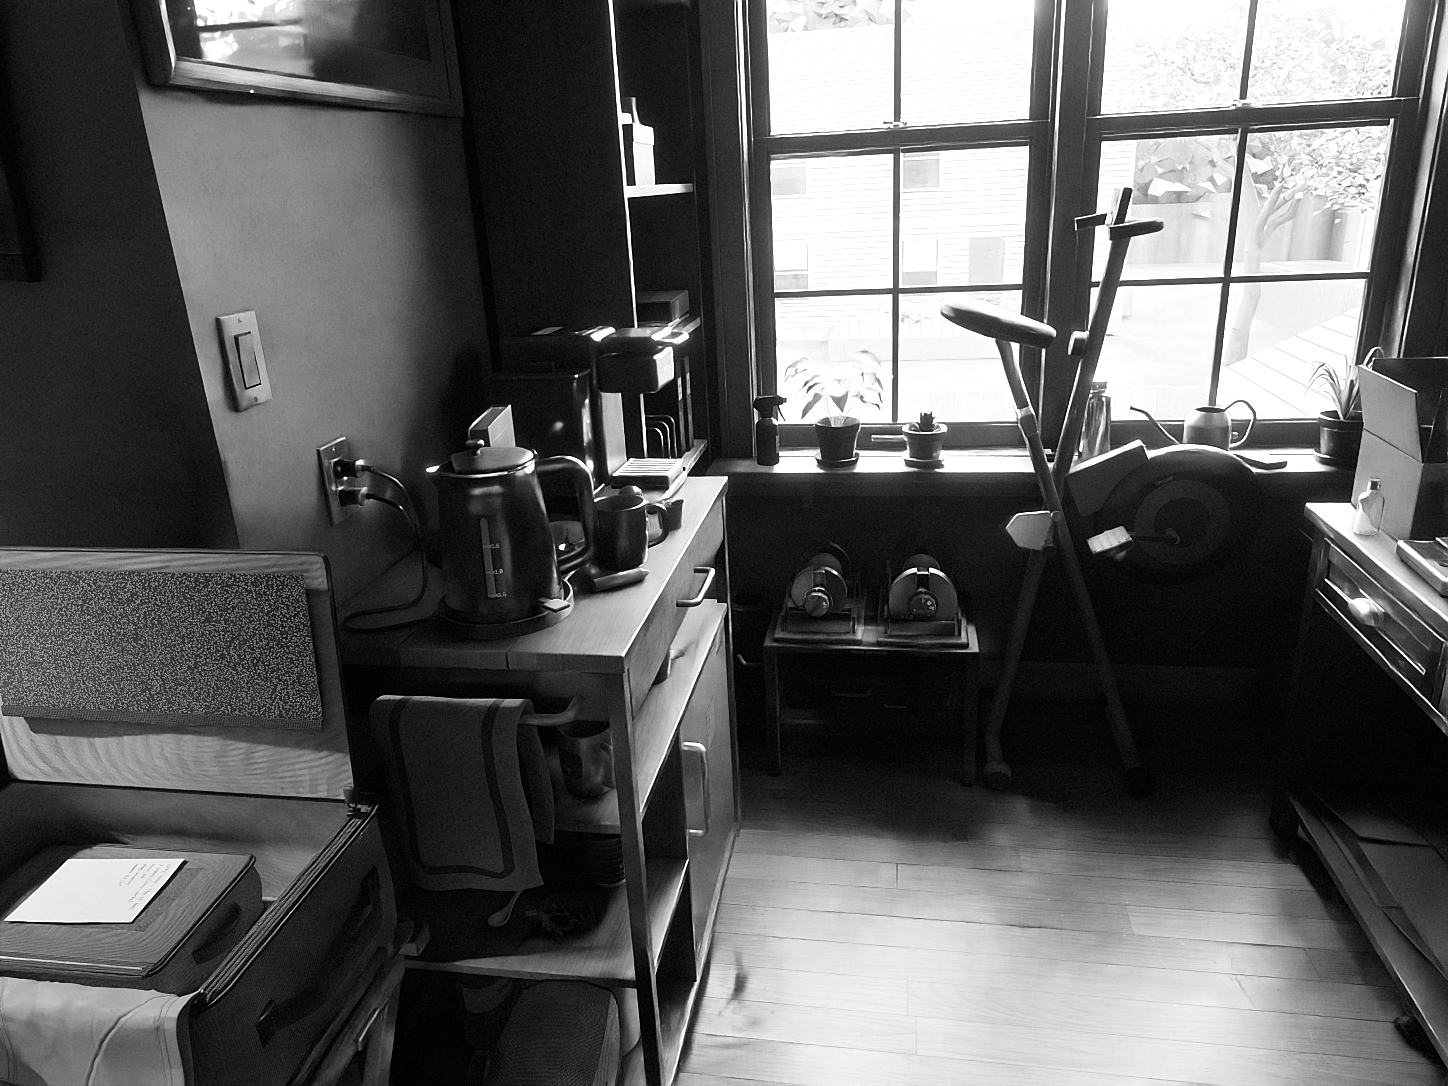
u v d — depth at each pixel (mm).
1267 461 2336
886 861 2146
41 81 1070
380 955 1153
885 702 2400
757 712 2604
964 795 2359
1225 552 2244
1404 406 1682
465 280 1852
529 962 1444
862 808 2331
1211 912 1952
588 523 1344
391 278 1584
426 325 1702
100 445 1213
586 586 1431
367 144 1510
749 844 2225
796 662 2513
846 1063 1663
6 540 1286
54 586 1150
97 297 1146
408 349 1641
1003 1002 1768
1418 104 2216
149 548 1134
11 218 1101
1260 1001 1741
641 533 1478
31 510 1263
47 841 1291
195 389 1164
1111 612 2651
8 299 1166
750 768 2514
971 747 2355
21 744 1223
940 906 2007
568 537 1625
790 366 2519
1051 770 2438
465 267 1852
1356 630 1788
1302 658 2026
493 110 1805
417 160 1665
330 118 1412
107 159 1087
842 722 2396
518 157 1825
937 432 2458
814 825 2279
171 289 1126
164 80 1068
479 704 1222
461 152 1830
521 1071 1177
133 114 1065
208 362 1168
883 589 2597
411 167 1645
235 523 1218
